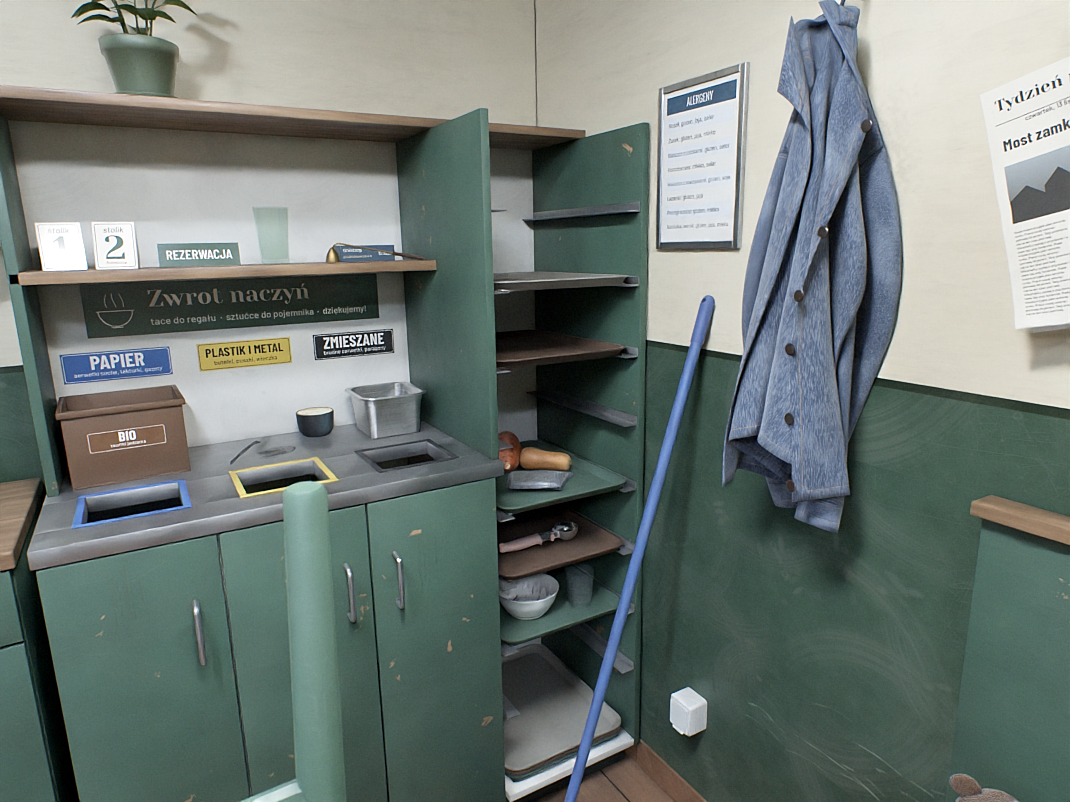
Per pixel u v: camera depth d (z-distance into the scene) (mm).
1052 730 896
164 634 1136
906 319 1039
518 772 1630
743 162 1262
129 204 1416
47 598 1043
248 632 1206
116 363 1454
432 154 1479
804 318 1015
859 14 979
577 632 1904
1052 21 834
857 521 1157
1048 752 903
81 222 1381
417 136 1539
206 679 1184
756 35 1210
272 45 1512
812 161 1005
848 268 1011
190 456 1482
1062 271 809
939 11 944
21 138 1310
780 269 1060
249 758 1248
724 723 1511
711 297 1369
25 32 1301
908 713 1119
